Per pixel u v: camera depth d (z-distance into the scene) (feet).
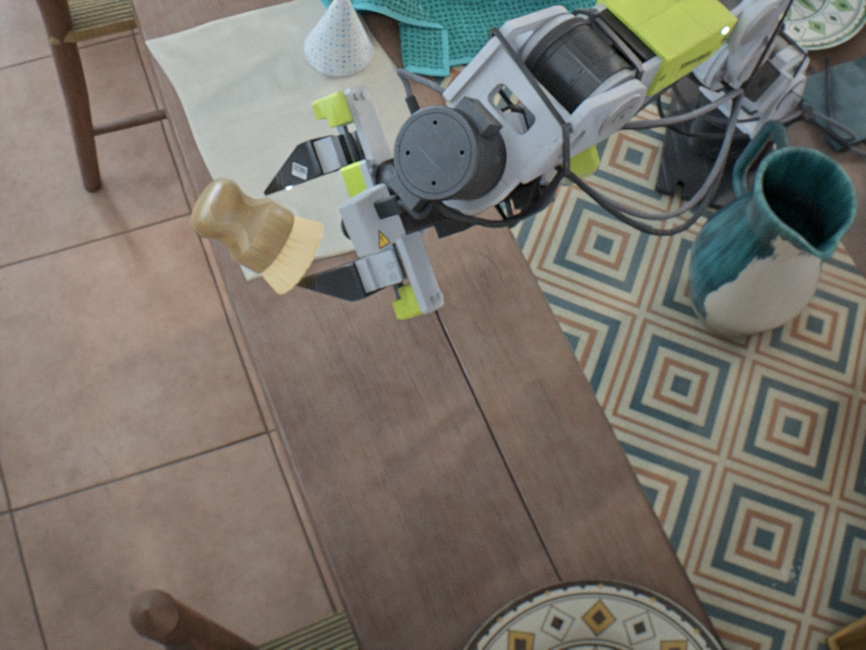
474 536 2.824
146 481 5.123
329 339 3.173
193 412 5.371
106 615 4.689
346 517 2.839
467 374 3.130
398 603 2.697
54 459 5.150
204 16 3.908
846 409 3.092
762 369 3.169
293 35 3.878
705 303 3.091
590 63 2.266
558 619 2.636
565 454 2.987
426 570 2.758
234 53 3.812
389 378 3.107
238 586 4.831
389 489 2.897
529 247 3.401
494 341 3.201
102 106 6.511
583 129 2.202
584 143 2.270
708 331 3.245
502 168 2.224
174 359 5.545
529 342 3.204
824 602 2.718
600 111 2.193
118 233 5.990
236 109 3.665
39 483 5.065
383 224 2.281
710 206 3.519
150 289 5.787
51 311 5.657
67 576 4.788
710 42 2.444
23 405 5.313
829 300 3.327
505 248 3.402
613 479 2.945
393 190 2.426
